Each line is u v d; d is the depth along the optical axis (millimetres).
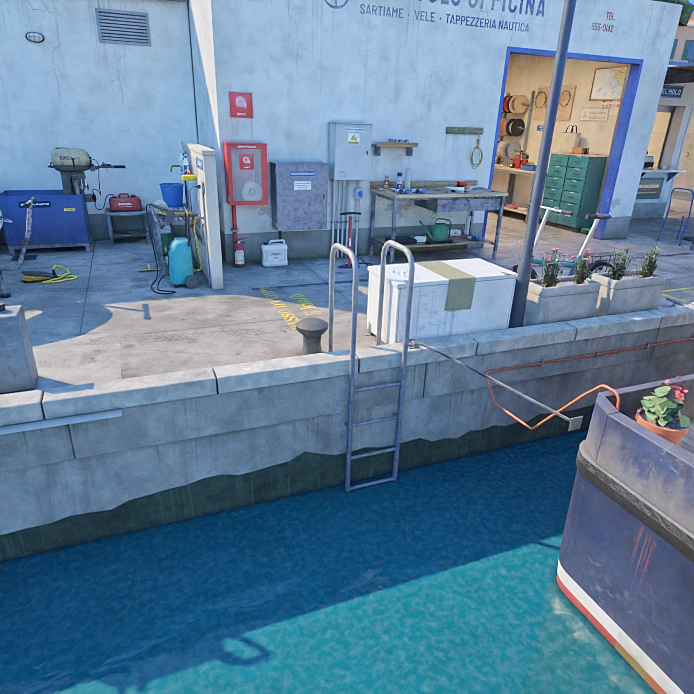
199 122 7007
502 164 10938
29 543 3289
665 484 2409
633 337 4653
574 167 8960
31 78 6357
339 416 3811
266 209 6261
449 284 3938
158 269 5961
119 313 4651
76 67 6478
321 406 3695
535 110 9888
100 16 6366
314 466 3897
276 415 3585
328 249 6747
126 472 3354
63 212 6401
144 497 3468
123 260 6338
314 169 6036
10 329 3143
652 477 2468
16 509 3178
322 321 3767
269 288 5471
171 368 3671
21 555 3300
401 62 6190
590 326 4379
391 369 3798
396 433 3952
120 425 3198
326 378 3621
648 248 7939
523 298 4301
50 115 6565
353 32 5869
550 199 9359
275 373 3441
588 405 4815
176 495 3553
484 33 6427
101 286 5359
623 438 2595
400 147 6585
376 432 3999
